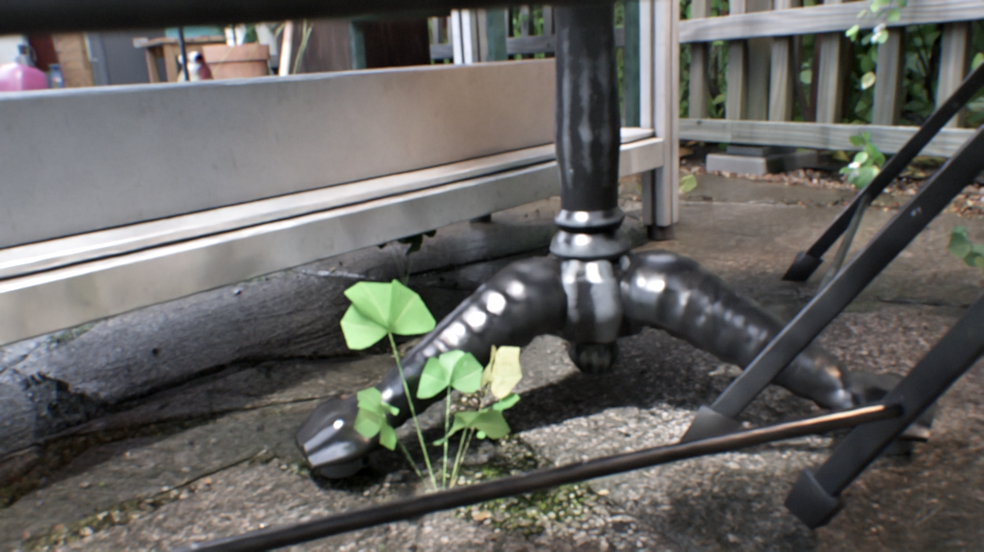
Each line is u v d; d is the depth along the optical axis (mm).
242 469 633
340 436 582
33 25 144
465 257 1247
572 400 706
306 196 815
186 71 1104
